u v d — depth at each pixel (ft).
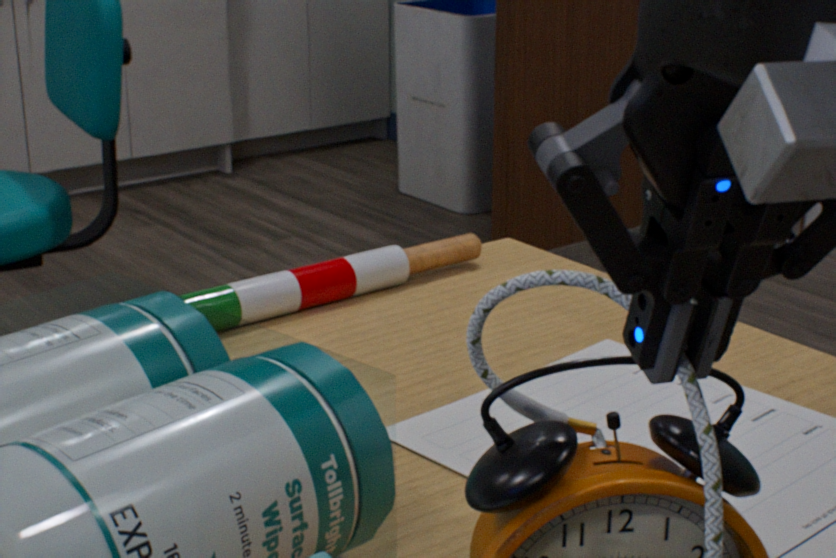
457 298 3.320
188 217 12.120
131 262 10.902
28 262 6.909
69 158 12.458
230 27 13.394
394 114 14.864
